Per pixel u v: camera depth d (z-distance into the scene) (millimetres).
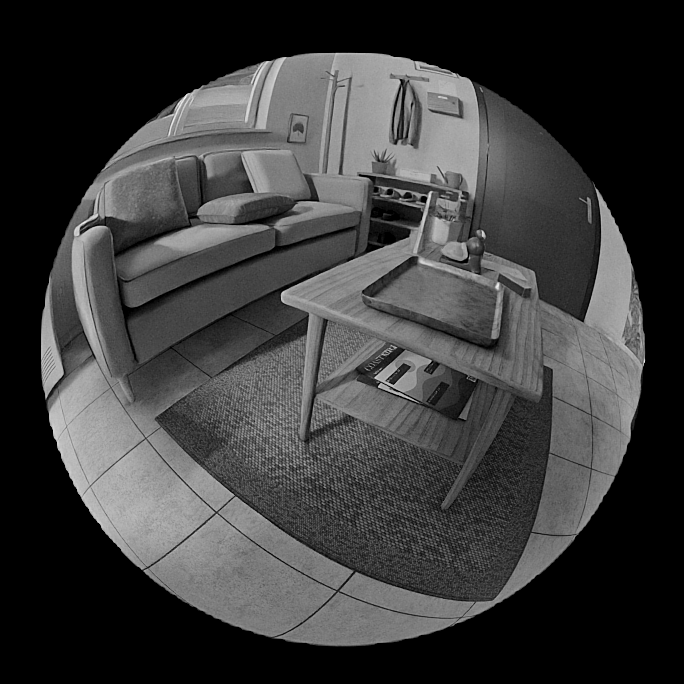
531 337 491
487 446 498
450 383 749
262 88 1405
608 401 958
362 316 490
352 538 564
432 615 357
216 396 890
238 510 595
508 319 540
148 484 585
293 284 1615
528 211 1616
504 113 1183
